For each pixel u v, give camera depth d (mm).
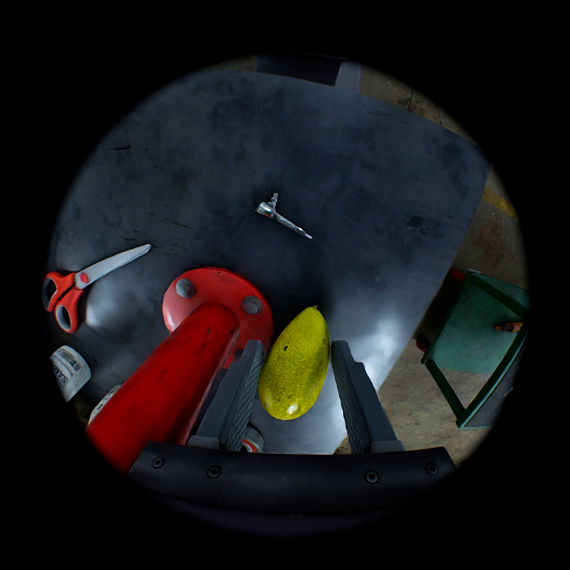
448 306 1214
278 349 165
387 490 54
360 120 128
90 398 305
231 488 57
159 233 175
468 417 758
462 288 969
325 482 59
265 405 161
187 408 109
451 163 131
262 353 175
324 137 135
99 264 185
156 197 163
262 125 136
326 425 257
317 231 162
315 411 247
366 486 56
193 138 142
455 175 134
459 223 147
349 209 153
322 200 153
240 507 52
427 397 1537
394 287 174
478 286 877
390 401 1584
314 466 64
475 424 770
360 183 145
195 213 165
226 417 97
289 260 174
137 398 94
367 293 179
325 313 191
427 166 135
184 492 55
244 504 53
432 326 1280
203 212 165
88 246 187
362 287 177
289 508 52
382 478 58
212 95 129
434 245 157
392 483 56
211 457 67
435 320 1261
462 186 136
